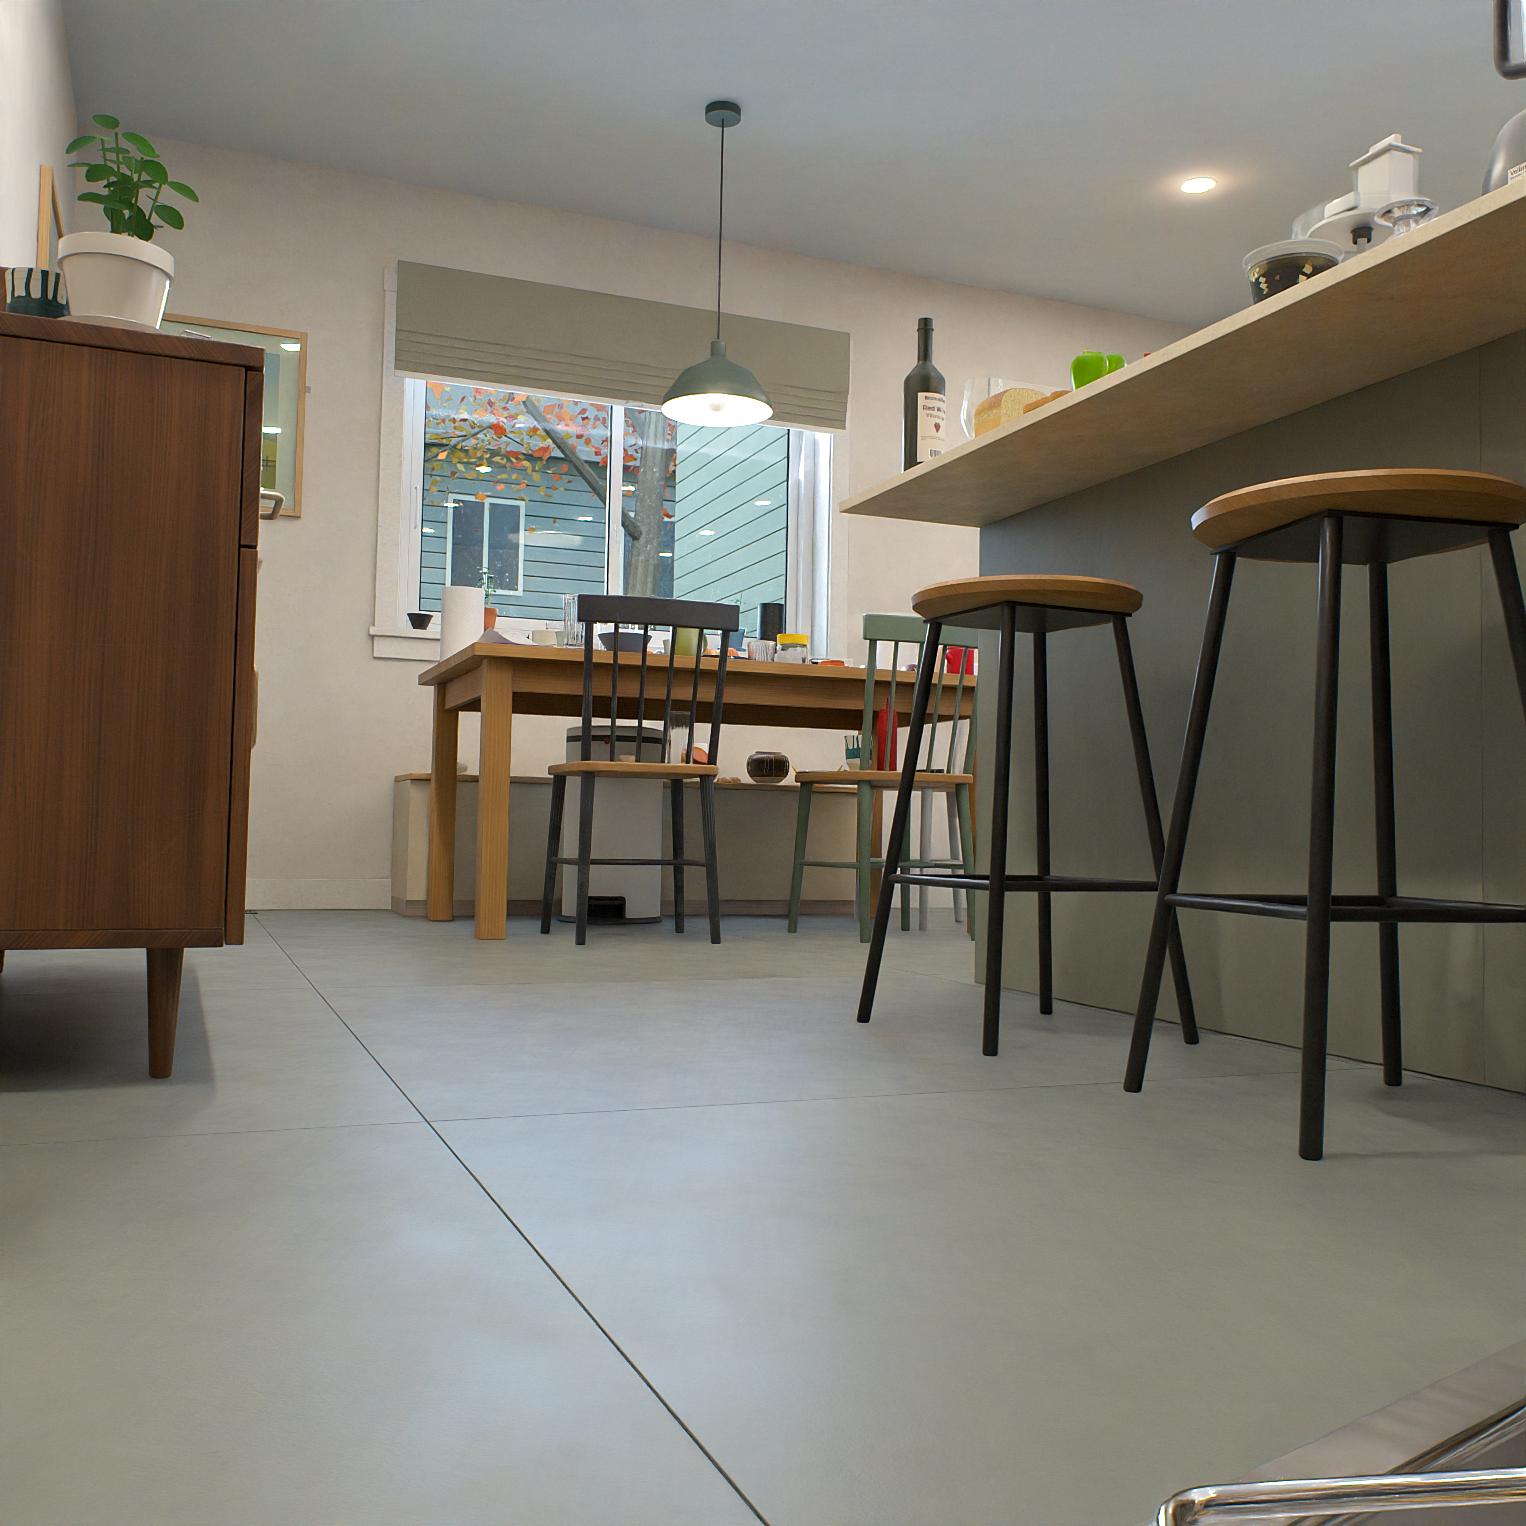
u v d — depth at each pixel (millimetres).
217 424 1598
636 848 4375
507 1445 673
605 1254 978
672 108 4432
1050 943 2327
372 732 4862
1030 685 2670
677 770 3665
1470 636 1763
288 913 4551
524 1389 741
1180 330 6197
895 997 2543
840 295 5590
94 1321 829
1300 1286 937
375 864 4849
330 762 4807
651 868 4417
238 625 1600
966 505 2681
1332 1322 868
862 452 5599
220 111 4505
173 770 1567
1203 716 1619
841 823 5096
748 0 3848
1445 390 1812
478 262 5062
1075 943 2507
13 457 1520
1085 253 5473
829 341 5491
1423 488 1383
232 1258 953
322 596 4819
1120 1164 1277
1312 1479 304
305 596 4798
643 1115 1454
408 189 4980
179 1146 1277
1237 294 5856
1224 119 4435
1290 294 1646
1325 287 1596
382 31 4032
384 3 3895
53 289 1670
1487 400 1753
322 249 4864
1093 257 5510
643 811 4395
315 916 4431
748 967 3048
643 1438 684
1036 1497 631
